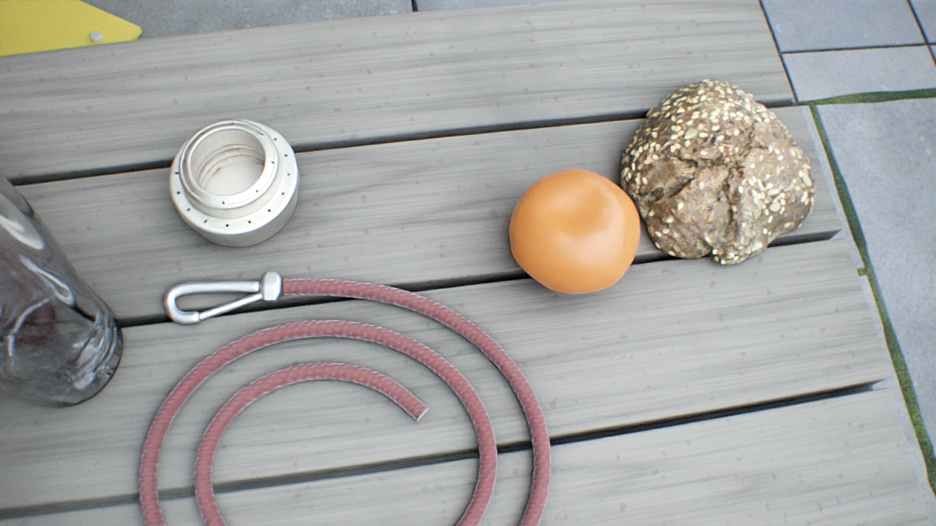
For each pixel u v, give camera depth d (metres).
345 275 0.448
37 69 0.479
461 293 0.449
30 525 0.386
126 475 0.399
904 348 1.150
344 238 0.455
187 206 0.425
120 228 0.446
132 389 0.415
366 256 0.453
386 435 0.418
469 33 0.513
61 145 0.462
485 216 0.467
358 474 0.431
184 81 0.483
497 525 0.406
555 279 0.420
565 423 0.428
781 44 1.329
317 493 0.405
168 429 0.409
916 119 1.301
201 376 0.413
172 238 0.447
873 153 1.267
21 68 0.478
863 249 1.201
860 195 1.237
